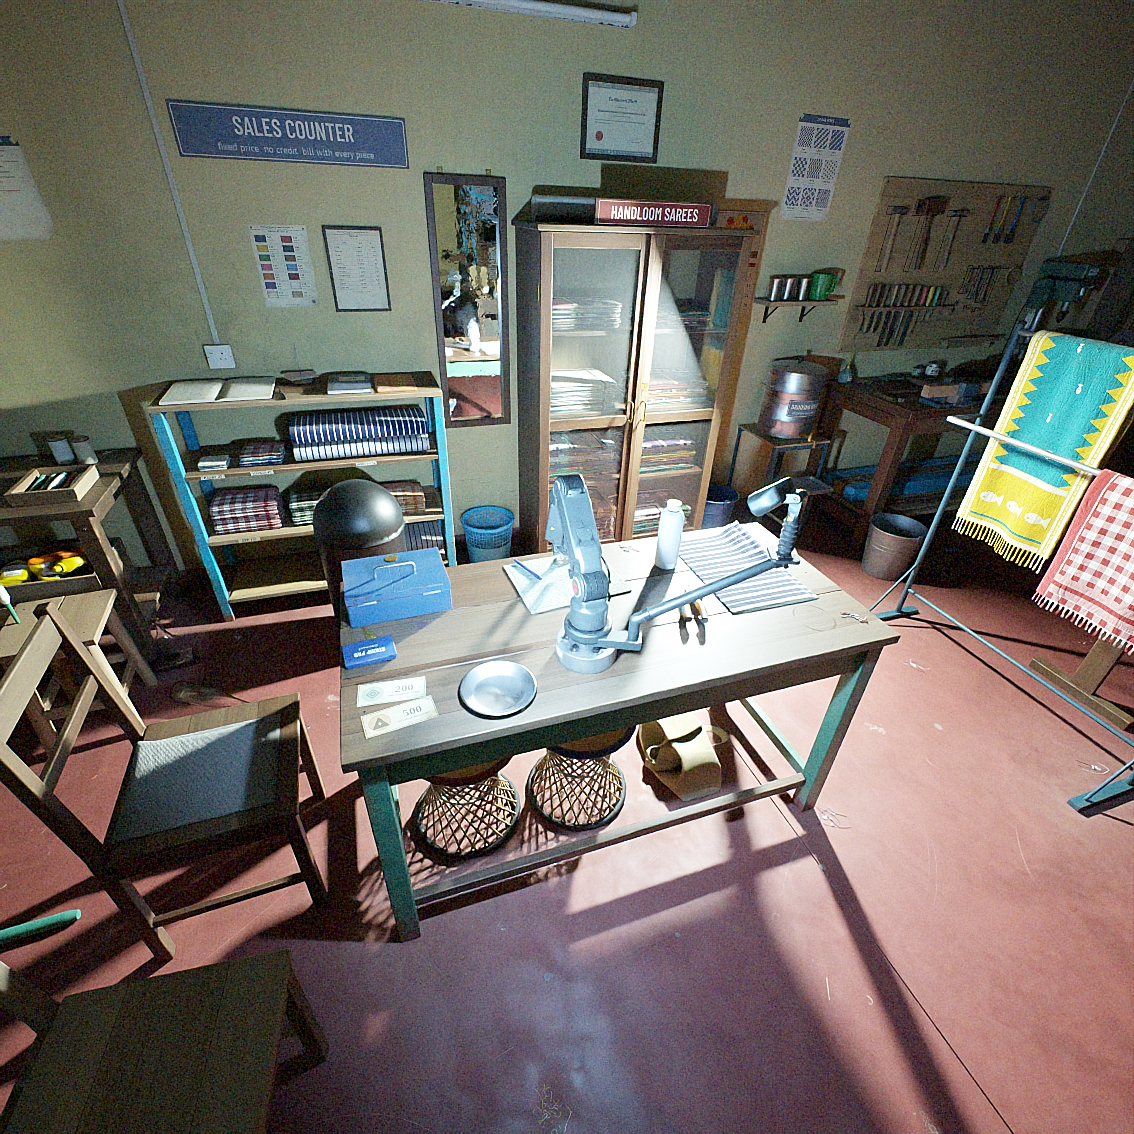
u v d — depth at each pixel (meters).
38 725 1.929
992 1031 1.416
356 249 2.359
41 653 1.237
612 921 1.602
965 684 2.471
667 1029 1.396
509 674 1.324
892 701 2.369
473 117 2.264
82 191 2.017
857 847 1.816
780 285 2.937
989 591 3.098
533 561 1.747
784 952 1.551
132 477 2.448
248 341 2.411
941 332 3.551
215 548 2.818
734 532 1.898
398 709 1.228
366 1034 1.367
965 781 2.044
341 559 2.226
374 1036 1.364
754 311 3.090
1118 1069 1.361
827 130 2.722
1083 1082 1.338
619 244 2.308
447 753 1.232
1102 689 2.475
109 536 2.632
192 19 1.890
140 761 1.441
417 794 1.921
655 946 1.552
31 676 1.189
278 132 2.096
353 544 2.186
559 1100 1.279
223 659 2.440
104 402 2.359
